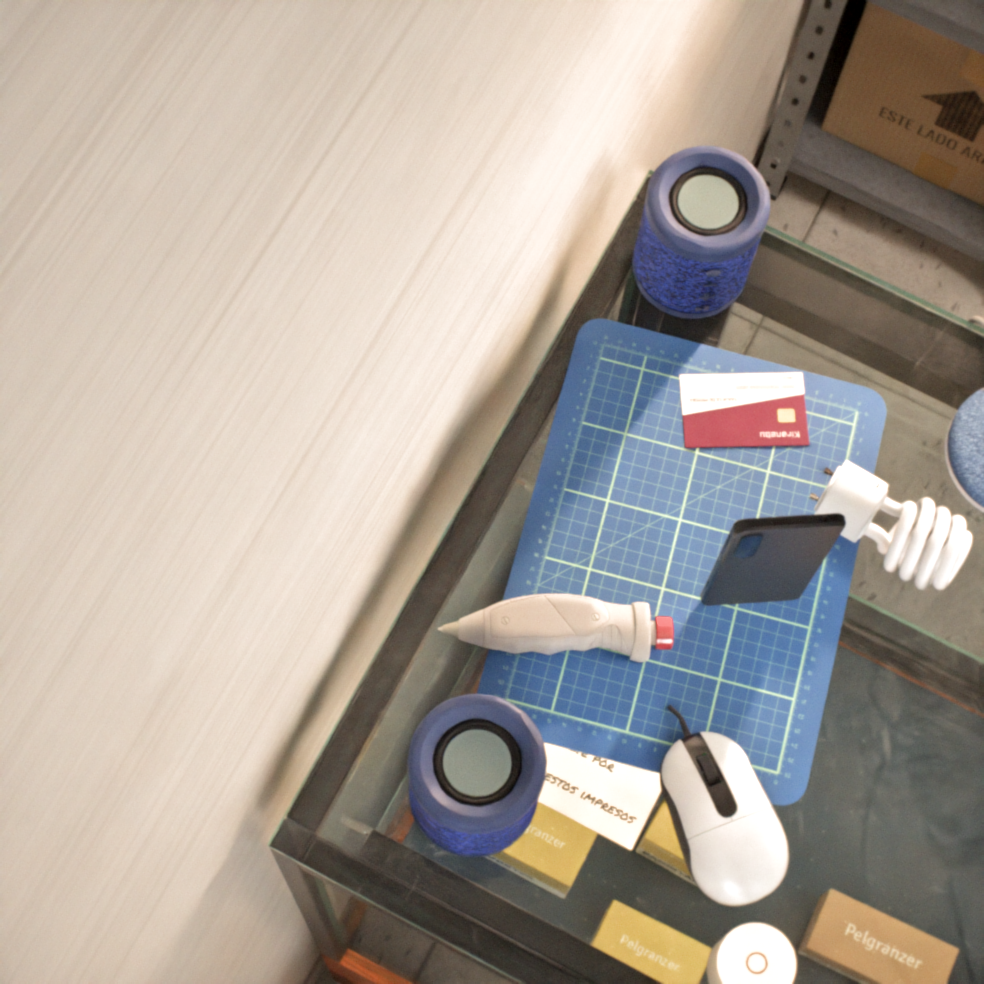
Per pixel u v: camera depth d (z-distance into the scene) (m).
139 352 0.636
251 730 1.115
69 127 0.503
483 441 1.420
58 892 0.872
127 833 0.945
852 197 2.346
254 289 0.721
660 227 1.232
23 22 0.451
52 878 0.850
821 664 1.241
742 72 1.846
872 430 1.299
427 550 1.416
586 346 1.313
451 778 1.110
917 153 2.290
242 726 1.086
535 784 1.104
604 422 1.294
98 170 0.534
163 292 0.630
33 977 0.902
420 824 1.178
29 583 0.641
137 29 0.513
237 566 0.899
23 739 0.715
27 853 0.793
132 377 0.641
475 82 0.887
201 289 0.664
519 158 1.060
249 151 0.643
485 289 1.148
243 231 0.677
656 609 1.250
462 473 1.399
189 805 1.052
